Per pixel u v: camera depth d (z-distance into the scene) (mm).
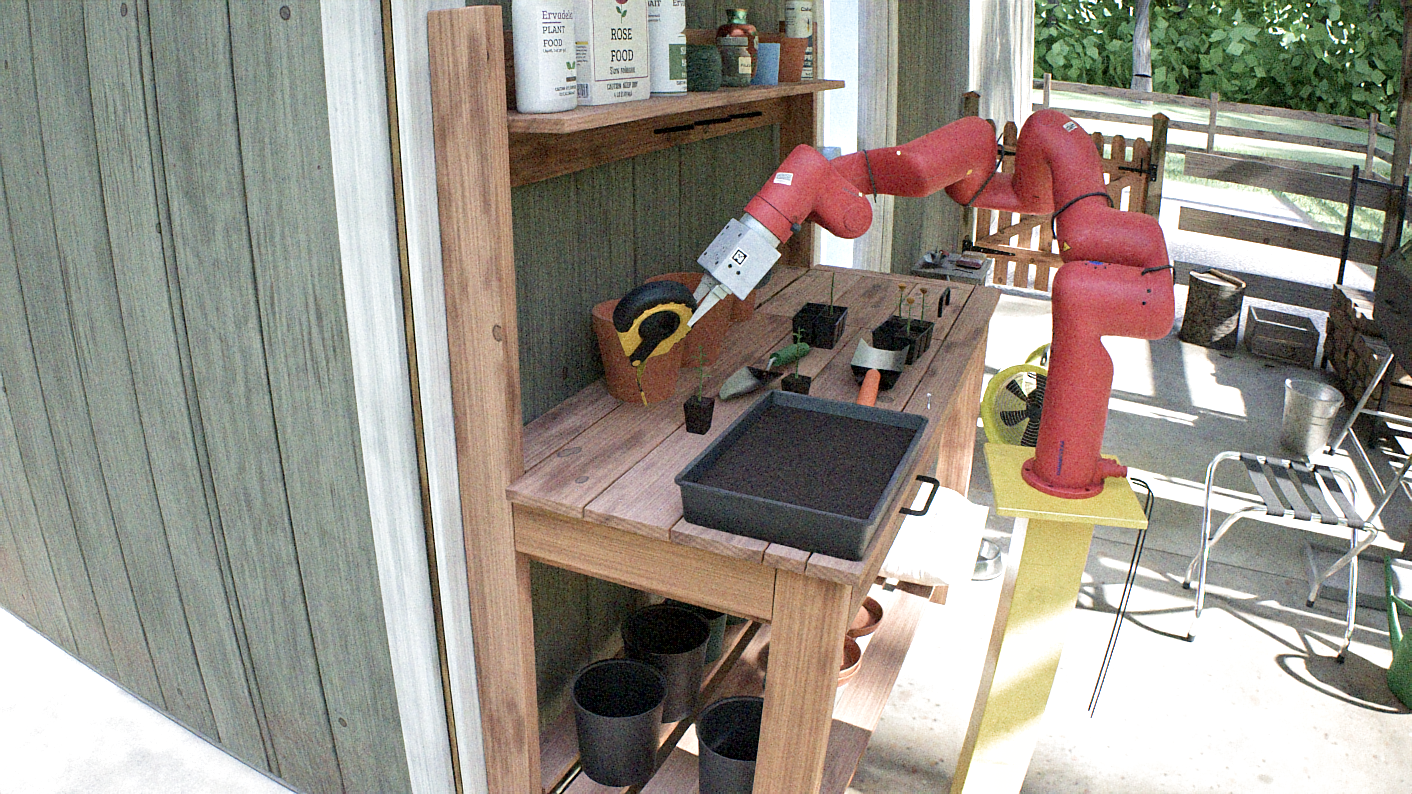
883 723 2046
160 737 2093
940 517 2118
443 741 1547
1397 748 1626
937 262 4010
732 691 1783
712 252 1344
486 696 1498
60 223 1688
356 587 1546
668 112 1343
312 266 1342
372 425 1357
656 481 1286
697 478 1200
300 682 1755
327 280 1335
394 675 1544
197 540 1778
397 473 1363
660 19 1415
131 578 2005
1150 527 2735
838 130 3412
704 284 1372
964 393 2239
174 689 2089
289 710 1819
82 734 2089
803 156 1260
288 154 1293
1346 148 9914
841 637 1124
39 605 2414
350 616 1585
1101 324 1095
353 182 1218
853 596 1138
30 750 2022
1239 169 4282
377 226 1222
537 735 1515
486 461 1317
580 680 1601
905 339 1652
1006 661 1307
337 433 1436
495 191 1158
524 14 1128
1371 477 2888
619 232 1690
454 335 1269
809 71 2071
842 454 1226
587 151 1461
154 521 1850
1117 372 4062
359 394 1349
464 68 1113
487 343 1244
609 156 1523
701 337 1664
